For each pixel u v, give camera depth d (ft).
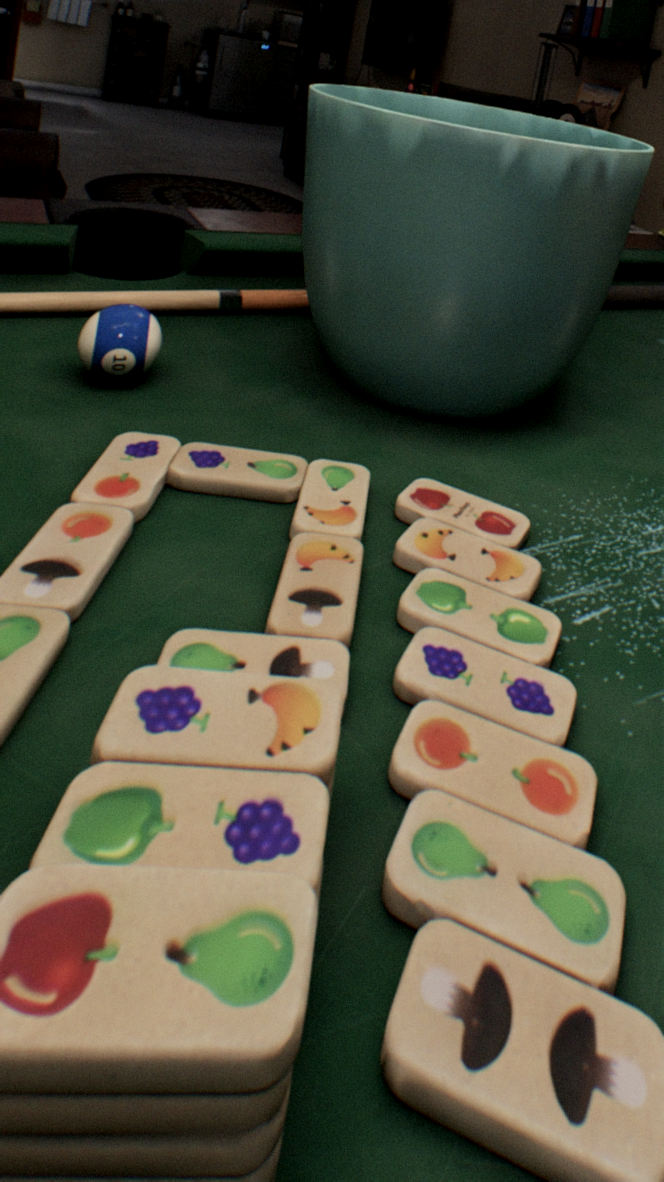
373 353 2.024
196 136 22.960
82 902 0.703
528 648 1.286
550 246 1.949
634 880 0.988
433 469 1.860
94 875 0.720
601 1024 0.808
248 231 3.105
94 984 0.647
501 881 0.918
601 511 1.814
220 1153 0.630
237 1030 0.634
